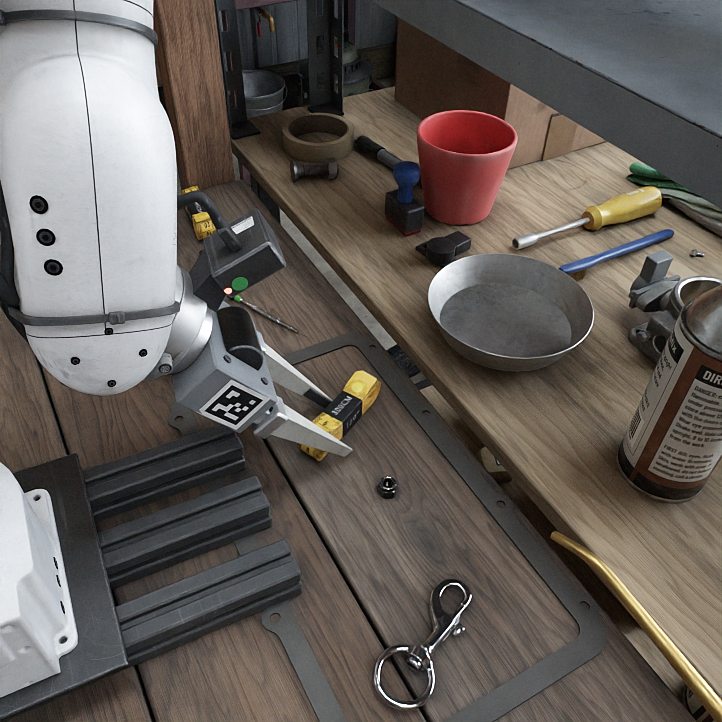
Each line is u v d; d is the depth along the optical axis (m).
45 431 0.588
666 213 0.818
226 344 0.466
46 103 0.294
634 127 0.347
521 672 0.452
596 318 0.678
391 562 0.507
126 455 0.572
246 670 0.449
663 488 0.515
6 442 0.579
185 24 0.744
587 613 0.480
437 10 0.455
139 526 0.489
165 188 0.331
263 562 0.472
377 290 0.703
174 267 0.358
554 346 0.626
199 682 0.443
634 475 0.528
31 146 0.297
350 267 0.730
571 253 0.756
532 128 0.858
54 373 0.364
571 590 0.492
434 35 0.466
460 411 0.601
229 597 0.453
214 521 0.494
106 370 0.361
